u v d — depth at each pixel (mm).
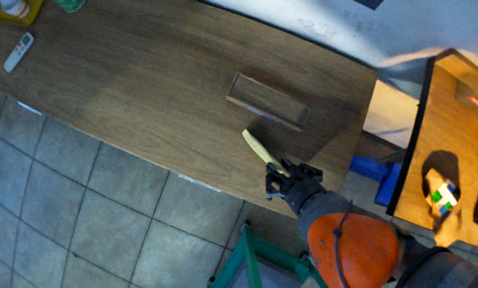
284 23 739
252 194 735
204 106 744
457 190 495
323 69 750
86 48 750
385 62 703
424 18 456
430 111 546
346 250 391
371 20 557
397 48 611
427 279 277
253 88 701
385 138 1422
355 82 750
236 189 736
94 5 757
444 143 543
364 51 702
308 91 748
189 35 753
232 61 750
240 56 751
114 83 746
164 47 751
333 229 432
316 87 748
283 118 698
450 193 495
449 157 541
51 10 756
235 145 740
